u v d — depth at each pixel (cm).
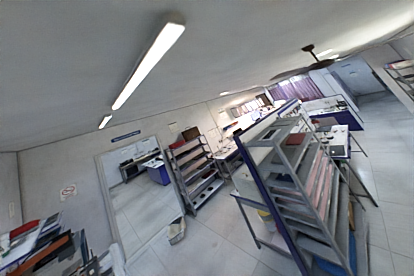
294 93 890.0
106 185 226.4
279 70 241.7
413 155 225.4
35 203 176.8
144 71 53.4
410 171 199.1
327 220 123.7
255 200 153.1
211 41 54.3
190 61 67.9
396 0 76.2
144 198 368.5
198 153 337.0
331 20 74.5
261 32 61.0
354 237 138.7
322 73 584.7
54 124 106.2
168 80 87.7
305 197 116.1
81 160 218.4
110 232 200.2
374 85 655.4
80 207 195.6
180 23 32.8
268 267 143.4
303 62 238.0
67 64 40.0
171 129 327.2
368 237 141.5
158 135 303.7
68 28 28.6
